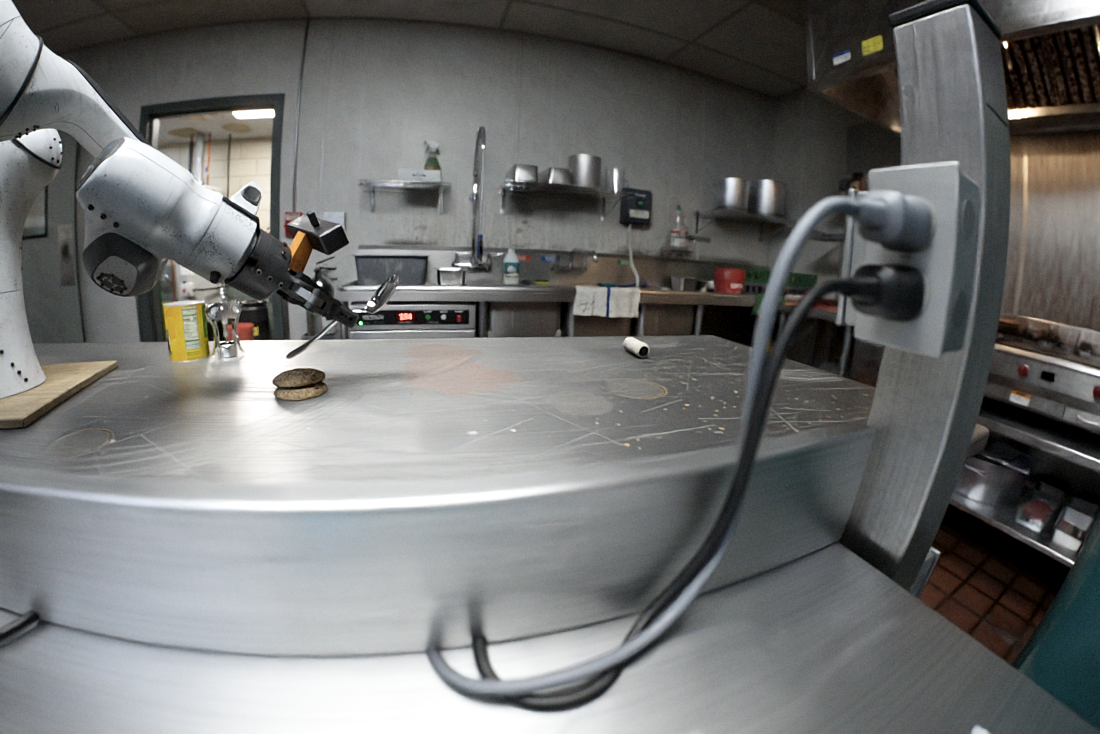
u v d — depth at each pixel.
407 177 2.140
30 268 1.649
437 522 0.150
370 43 2.117
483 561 0.159
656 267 2.851
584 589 0.176
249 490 0.140
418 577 0.153
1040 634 0.149
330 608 0.146
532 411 0.484
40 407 0.314
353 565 0.145
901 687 0.116
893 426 0.217
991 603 0.843
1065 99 0.810
